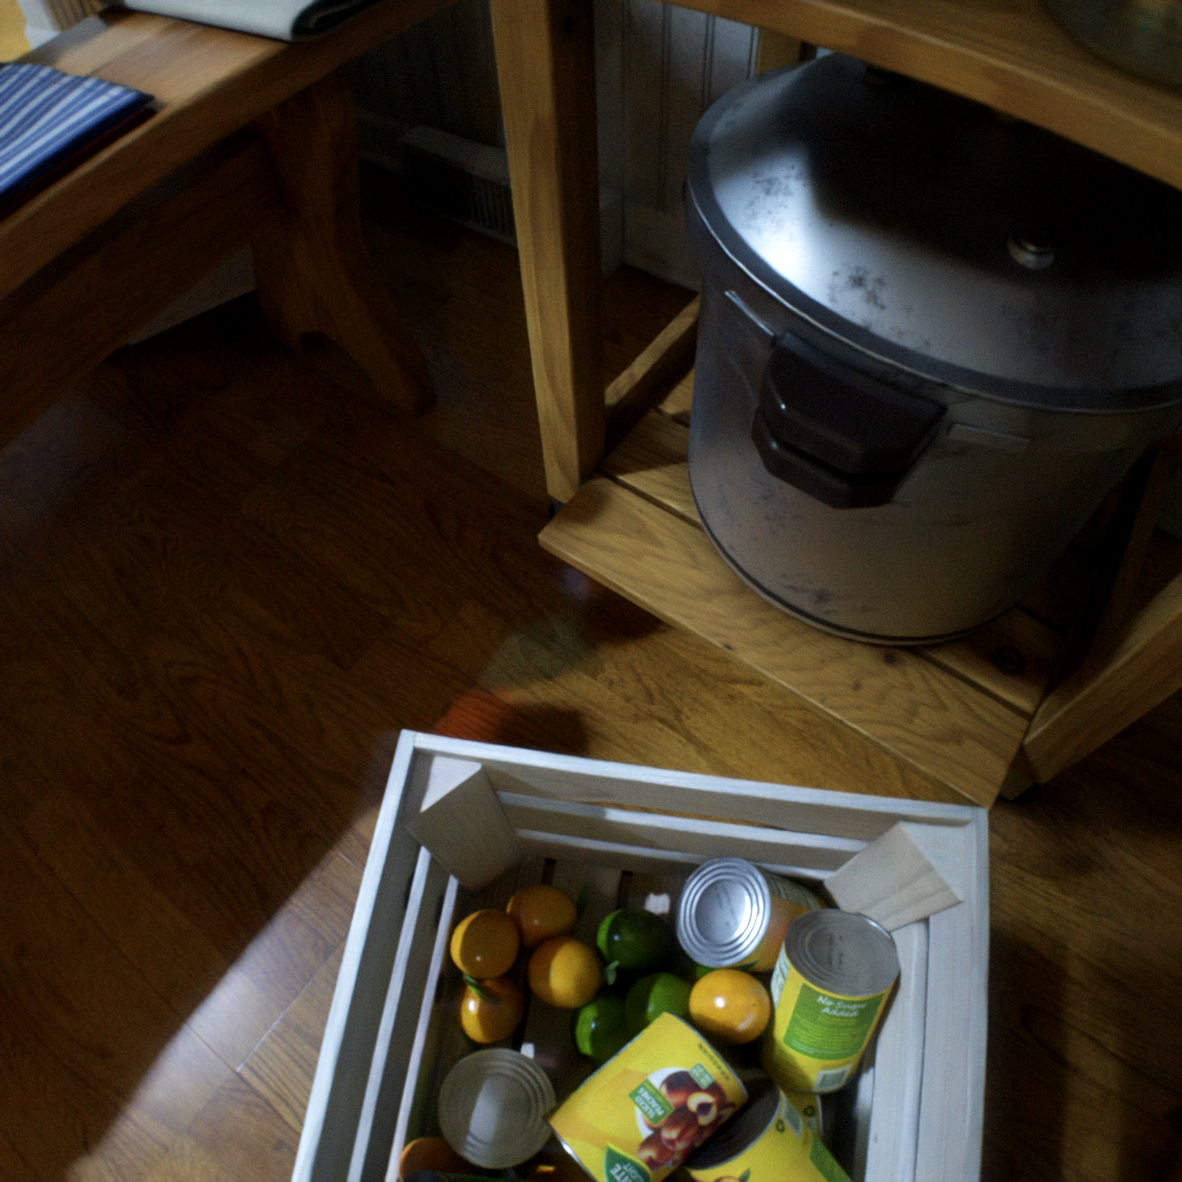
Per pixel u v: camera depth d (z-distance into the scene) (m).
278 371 0.966
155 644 0.783
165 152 0.485
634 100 0.849
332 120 0.608
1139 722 0.705
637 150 0.903
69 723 0.741
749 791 0.420
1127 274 0.346
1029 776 0.598
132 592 0.815
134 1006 0.610
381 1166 0.444
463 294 1.020
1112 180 0.369
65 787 0.708
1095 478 0.430
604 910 0.632
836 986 0.461
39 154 0.433
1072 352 0.348
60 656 0.779
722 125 0.459
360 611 0.794
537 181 0.457
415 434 0.904
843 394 0.370
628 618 0.781
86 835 0.685
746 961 0.509
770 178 0.403
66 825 0.690
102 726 0.739
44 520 0.869
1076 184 0.364
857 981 0.465
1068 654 0.627
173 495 0.877
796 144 0.399
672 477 0.701
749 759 0.708
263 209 0.712
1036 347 0.350
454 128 1.047
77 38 0.565
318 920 0.648
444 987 0.572
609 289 1.014
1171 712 0.708
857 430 0.359
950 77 0.224
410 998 0.482
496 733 0.728
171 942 0.638
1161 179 0.205
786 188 0.395
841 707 0.592
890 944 0.494
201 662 0.772
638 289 1.012
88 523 0.863
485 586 0.804
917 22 0.223
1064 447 0.370
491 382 0.939
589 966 0.553
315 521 0.850
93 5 1.294
